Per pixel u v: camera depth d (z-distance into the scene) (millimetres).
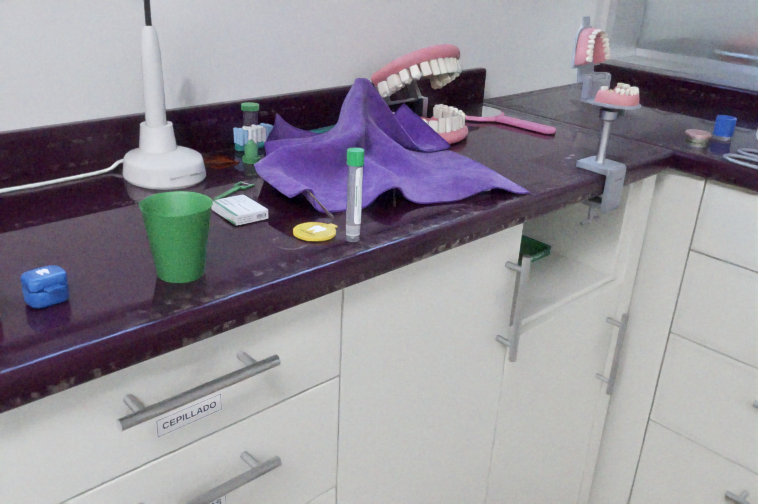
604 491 1602
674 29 1814
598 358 1391
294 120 1221
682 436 1428
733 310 1290
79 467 672
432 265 938
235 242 821
